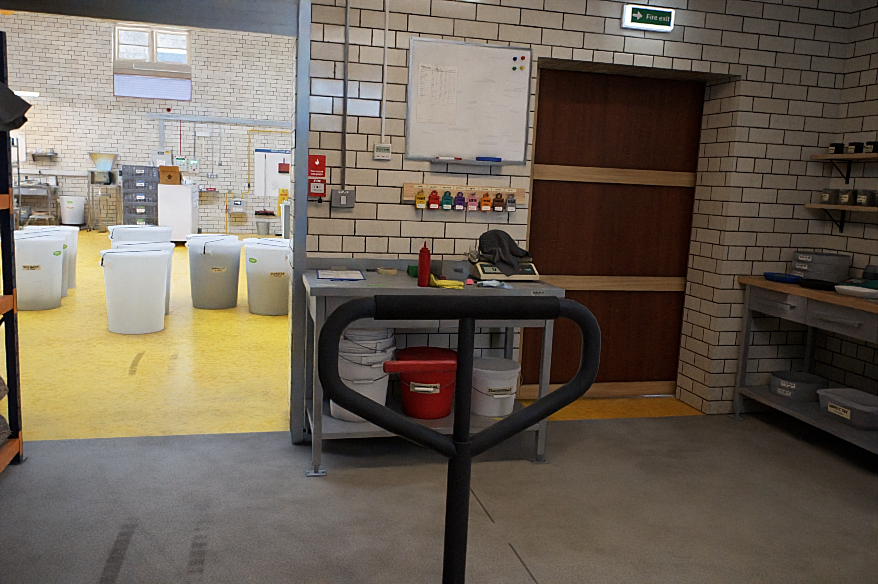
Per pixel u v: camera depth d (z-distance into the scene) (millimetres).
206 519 2898
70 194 15649
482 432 1044
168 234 7458
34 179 15438
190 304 7518
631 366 4860
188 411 4184
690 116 4683
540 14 3926
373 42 3738
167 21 3370
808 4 4305
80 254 11292
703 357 4612
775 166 4420
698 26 4158
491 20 3867
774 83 4331
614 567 2674
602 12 4008
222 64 15980
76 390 4477
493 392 3675
